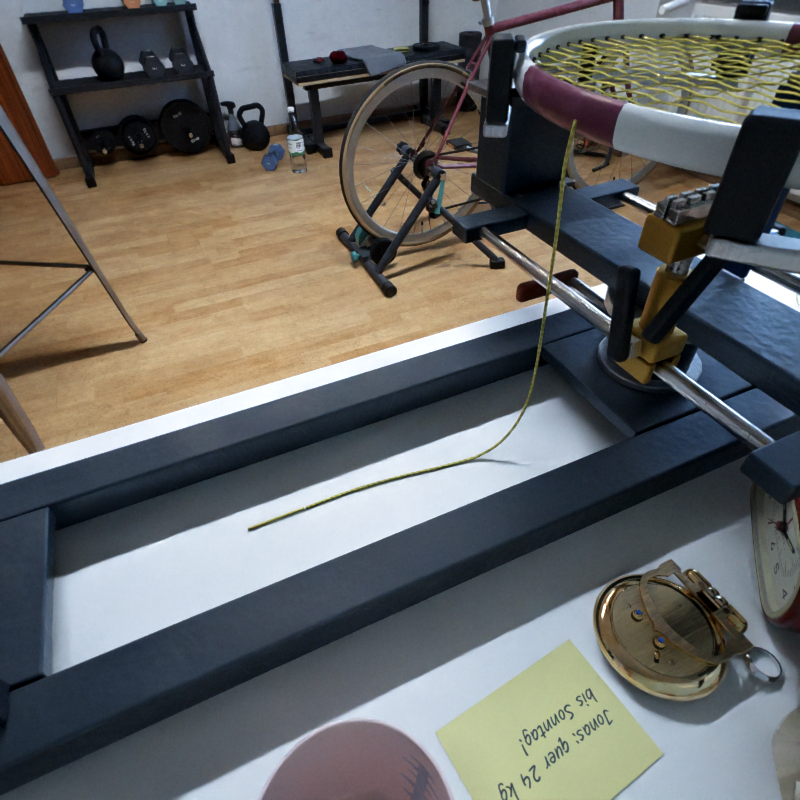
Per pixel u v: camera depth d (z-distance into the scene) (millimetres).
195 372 1779
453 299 2056
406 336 1891
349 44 3437
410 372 498
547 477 404
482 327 619
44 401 1696
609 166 2991
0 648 322
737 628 344
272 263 2304
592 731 318
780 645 352
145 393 1709
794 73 375
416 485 455
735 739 314
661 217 302
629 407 455
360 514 435
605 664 346
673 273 330
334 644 360
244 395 545
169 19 3001
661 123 268
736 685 335
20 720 294
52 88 2720
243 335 1924
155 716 311
